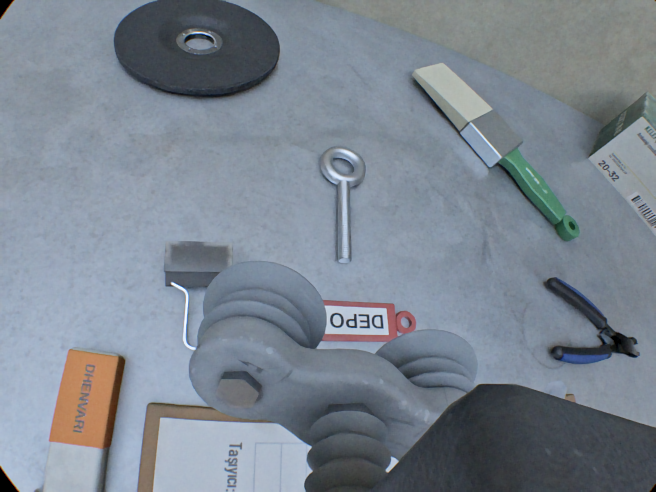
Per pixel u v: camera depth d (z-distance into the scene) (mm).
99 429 117
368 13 342
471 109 289
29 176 161
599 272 276
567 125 383
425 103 297
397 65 312
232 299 77
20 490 103
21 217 151
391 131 264
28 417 118
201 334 74
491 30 346
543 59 369
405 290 204
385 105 277
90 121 187
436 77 297
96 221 164
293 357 67
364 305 188
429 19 343
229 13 258
